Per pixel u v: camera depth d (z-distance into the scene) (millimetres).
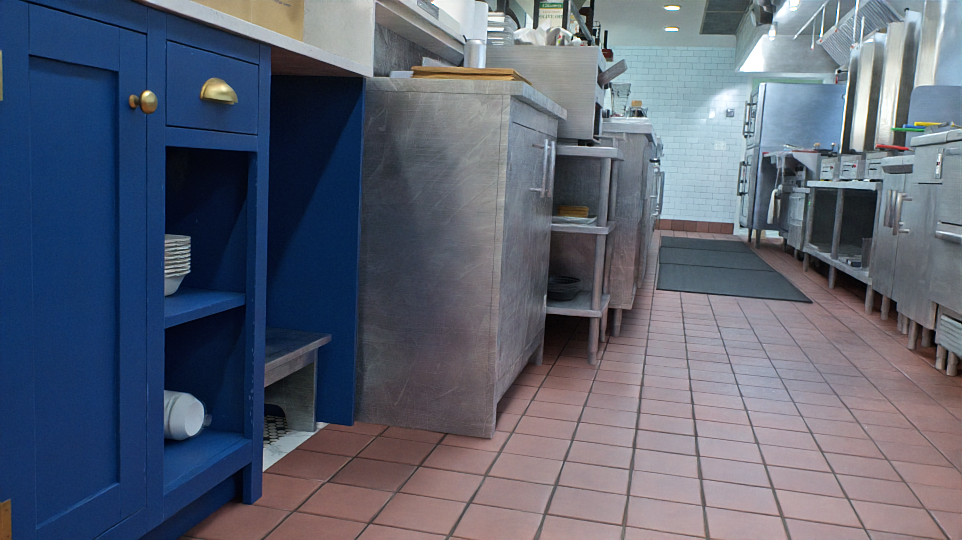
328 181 2038
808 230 6367
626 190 3321
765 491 1802
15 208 955
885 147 4093
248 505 1590
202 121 1322
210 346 1605
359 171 2016
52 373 1047
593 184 3349
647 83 10468
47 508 1057
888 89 5027
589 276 3394
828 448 2118
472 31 2982
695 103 10356
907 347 3511
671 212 10572
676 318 3968
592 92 2798
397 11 2190
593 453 1989
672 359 3069
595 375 2771
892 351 3435
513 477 1808
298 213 2067
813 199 6331
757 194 8305
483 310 2024
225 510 1562
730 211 10397
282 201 2074
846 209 6378
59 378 1060
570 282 3227
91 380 1120
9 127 937
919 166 3379
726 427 2254
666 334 3548
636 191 3312
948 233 2836
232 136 1416
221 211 1567
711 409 2423
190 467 1419
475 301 2026
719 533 1576
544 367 2840
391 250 2064
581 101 2810
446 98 1988
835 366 3088
